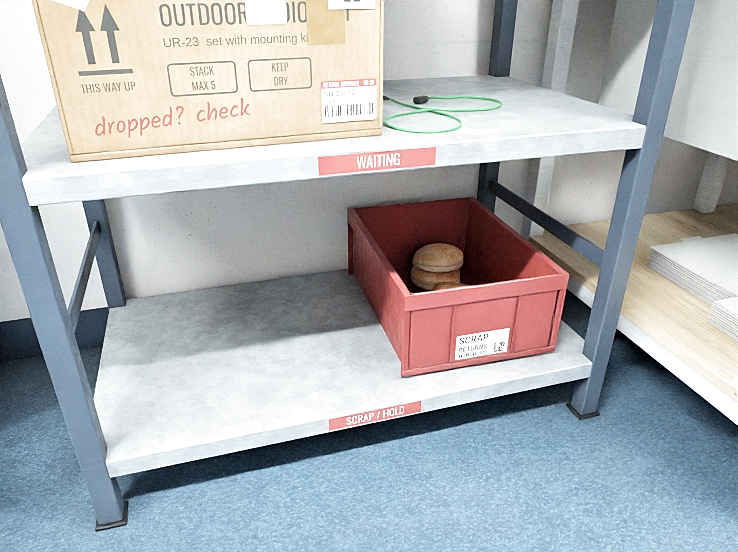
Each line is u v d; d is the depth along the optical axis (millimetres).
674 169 1576
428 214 1313
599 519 899
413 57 1227
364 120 772
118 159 693
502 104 977
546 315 1022
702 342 1014
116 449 856
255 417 918
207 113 703
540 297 999
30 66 1032
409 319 947
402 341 962
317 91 735
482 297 962
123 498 936
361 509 918
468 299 956
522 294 981
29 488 954
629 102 1092
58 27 614
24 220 649
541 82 1340
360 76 744
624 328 1139
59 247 1192
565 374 1038
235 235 1293
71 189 651
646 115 838
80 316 1270
